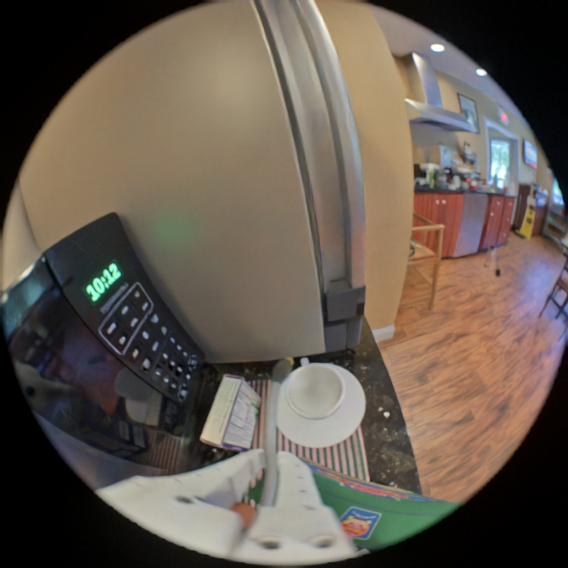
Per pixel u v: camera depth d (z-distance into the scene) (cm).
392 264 82.8
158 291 18.6
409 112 105.7
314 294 19.0
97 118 6.6
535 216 110.0
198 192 12.9
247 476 5.0
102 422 6.0
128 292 13.0
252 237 15.4
